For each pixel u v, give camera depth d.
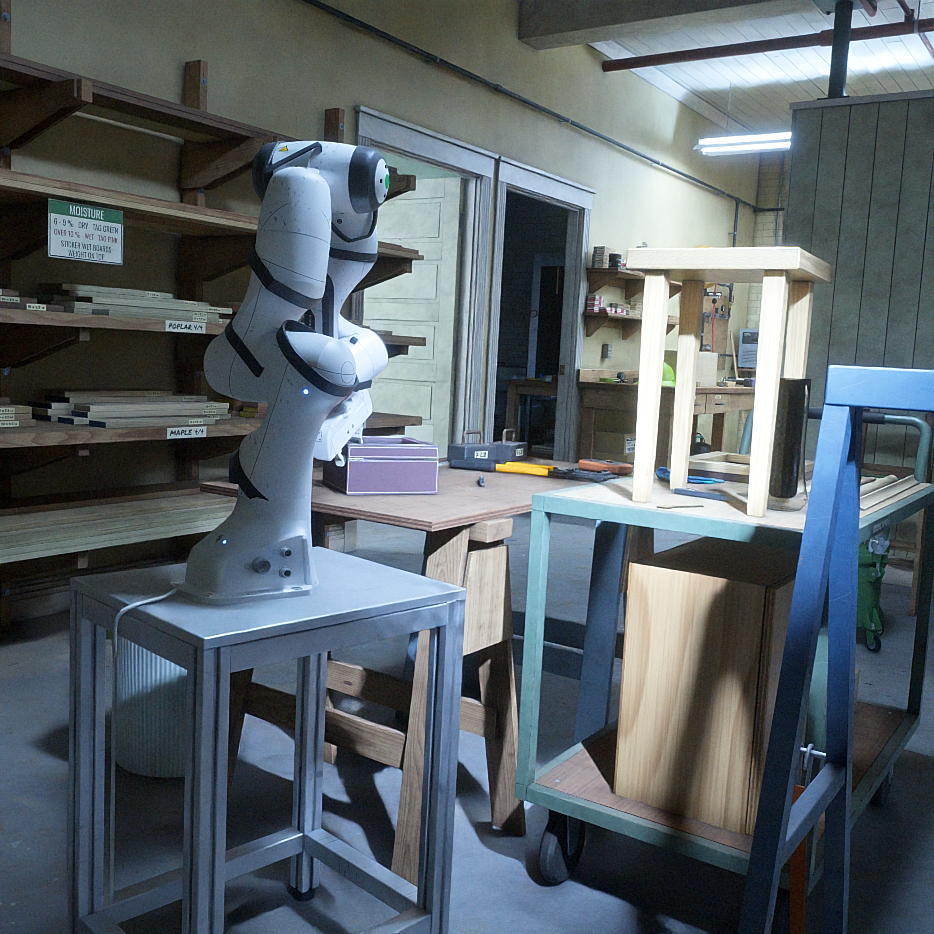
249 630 1.287
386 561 4.880
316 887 1.920
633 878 2.014
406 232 5.997
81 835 1.528
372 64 4.865
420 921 1.585
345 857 1.766
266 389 1.455
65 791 2.266
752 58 7.003
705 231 8.665
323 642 1.379
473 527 1.924
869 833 2.264
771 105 8.237
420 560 4.944
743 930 1.168
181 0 3.902
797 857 1.536
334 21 4.616
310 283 1.467
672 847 1.745
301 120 4.507
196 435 3.455
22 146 3.250
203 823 1.270
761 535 1.622
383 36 4.810
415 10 5.093
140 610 1.354
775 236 9.575
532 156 6.178
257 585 1.452
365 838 2.121
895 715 2.410
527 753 1.901
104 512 3.313
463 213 5.806
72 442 3.054
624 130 7.181
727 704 1.756
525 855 2.084
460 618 1.568
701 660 1.778
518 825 2.162
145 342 3.929
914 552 4.751
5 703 2.778
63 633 3.448
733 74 7.415
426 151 5.258
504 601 2.019
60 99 3.027
